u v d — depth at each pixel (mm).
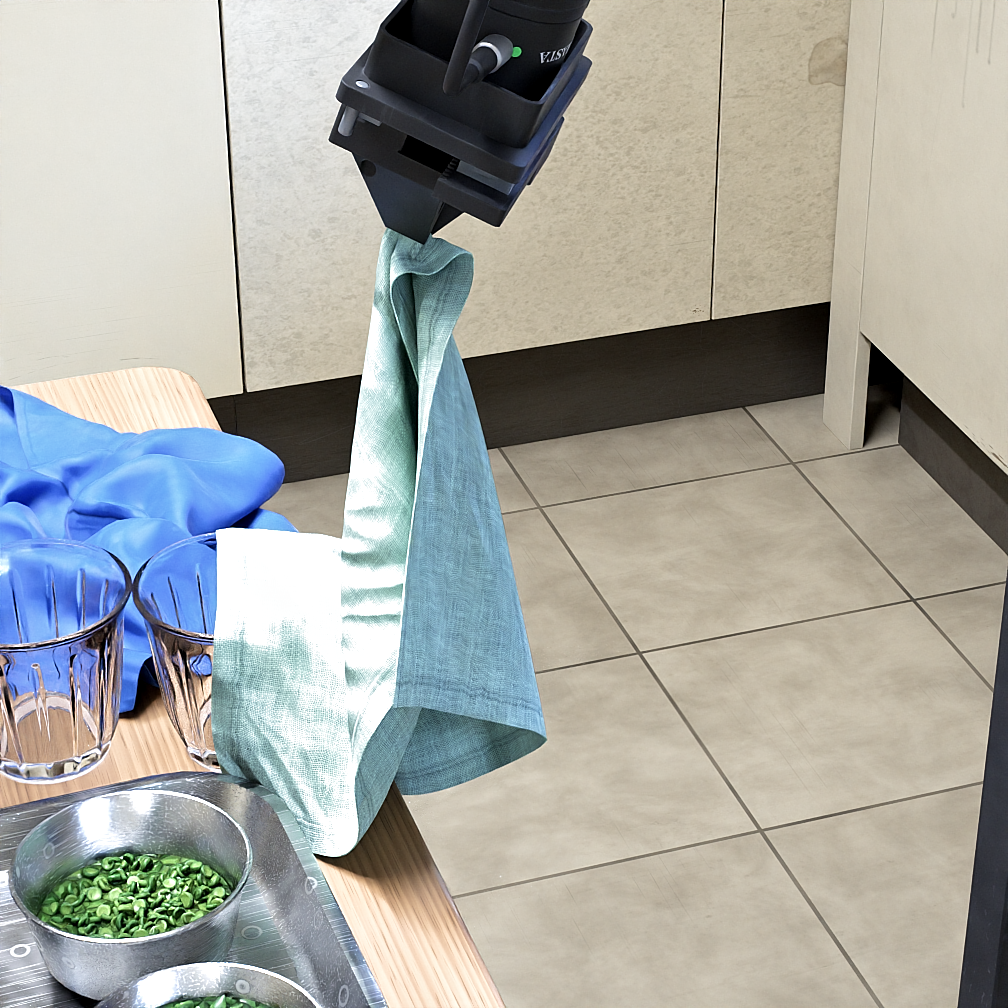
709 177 2687
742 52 2626
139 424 1328
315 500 2742
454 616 983
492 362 2783
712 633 2510
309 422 2745
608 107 2607
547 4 853
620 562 2627
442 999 939
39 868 959
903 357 2656
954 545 2653
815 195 2741
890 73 2574
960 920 2128
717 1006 2037
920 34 2496
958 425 2559
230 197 2520
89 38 2393
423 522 948
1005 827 1385
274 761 1013
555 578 2601
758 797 2277
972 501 2691
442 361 965
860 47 2631
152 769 1064
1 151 2420
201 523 1190
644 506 2727
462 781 1111
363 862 1009
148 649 1124
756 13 2609
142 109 2445
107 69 2414
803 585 2587
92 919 946
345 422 2760
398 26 886
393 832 1026
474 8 800
